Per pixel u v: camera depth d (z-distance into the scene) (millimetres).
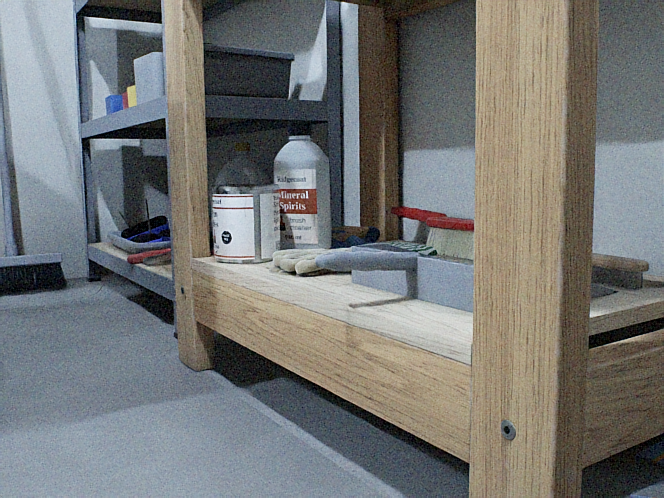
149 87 1530
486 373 524
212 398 990
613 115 909
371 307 686
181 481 723
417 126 1271
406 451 795
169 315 1564
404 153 1311
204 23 2136
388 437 838
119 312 1603
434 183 1242
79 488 705
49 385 1053
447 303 683
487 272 514
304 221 1082
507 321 500
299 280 858
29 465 761
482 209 513
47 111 2031
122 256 1736
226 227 1012
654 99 854
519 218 482
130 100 1727
